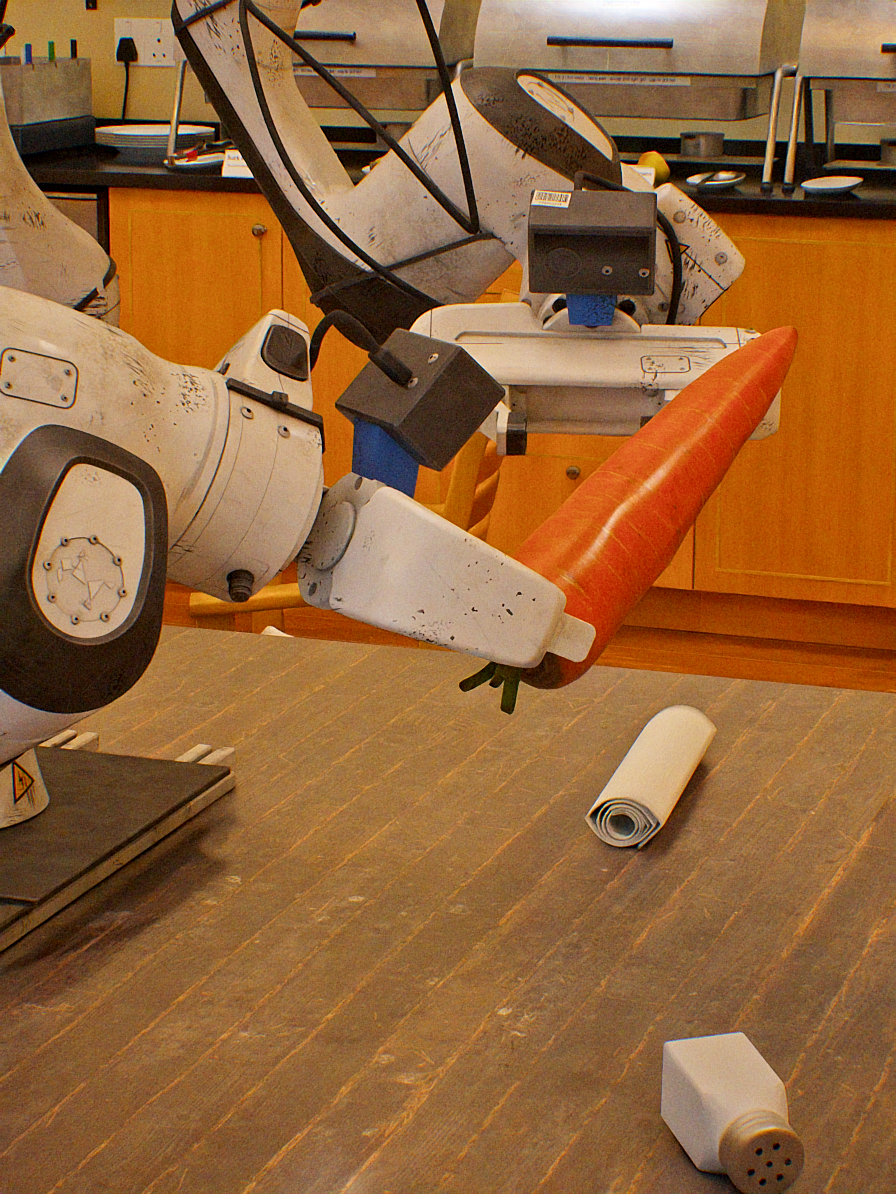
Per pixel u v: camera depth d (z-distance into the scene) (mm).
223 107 1677
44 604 1097
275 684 2364
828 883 1892
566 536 1294
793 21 5915
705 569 5808
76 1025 1649
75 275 1836
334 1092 1558
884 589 5687
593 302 1517
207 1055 1607
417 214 1616
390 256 1627
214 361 6090
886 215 5492
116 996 1692
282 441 1191
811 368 5640
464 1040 1629
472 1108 1538
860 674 5596
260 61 1676
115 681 1119
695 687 2361
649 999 1691
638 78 5813
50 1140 1496
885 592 5687
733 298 5664
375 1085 1567
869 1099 1552
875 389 5604
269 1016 1663
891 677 5576
